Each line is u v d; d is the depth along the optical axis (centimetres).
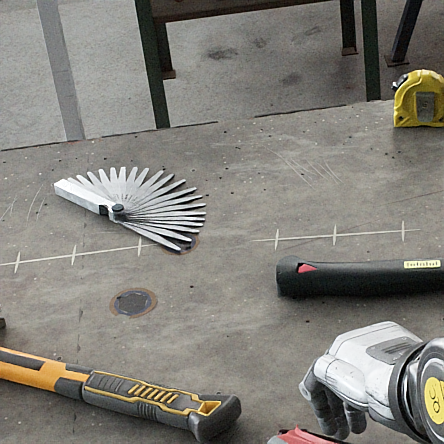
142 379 113.4
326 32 364.4
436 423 72.8
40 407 115.7
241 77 349.7
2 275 132.2
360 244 129.3
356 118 148.3
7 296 129.3
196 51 364.5
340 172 139.9
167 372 117.4
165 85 351.1
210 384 115.5
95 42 376.2
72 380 114.4
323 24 368.5
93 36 379.4
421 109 143.4
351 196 136.1
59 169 147.1
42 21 257.9
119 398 112.1
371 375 83.4
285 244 130.8
